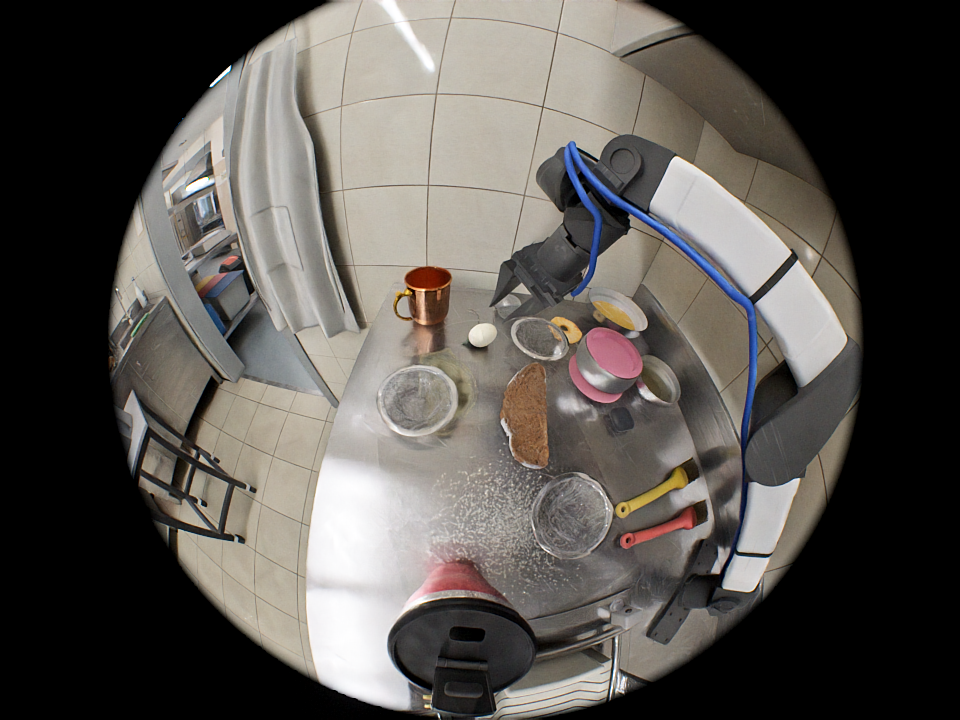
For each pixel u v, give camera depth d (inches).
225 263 48.95
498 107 10.44
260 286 18.30
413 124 11.09
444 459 10.56
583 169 5.61
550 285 9.86
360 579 5.34
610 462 11.18
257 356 47.06
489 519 8.68
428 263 20.53
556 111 10.39
